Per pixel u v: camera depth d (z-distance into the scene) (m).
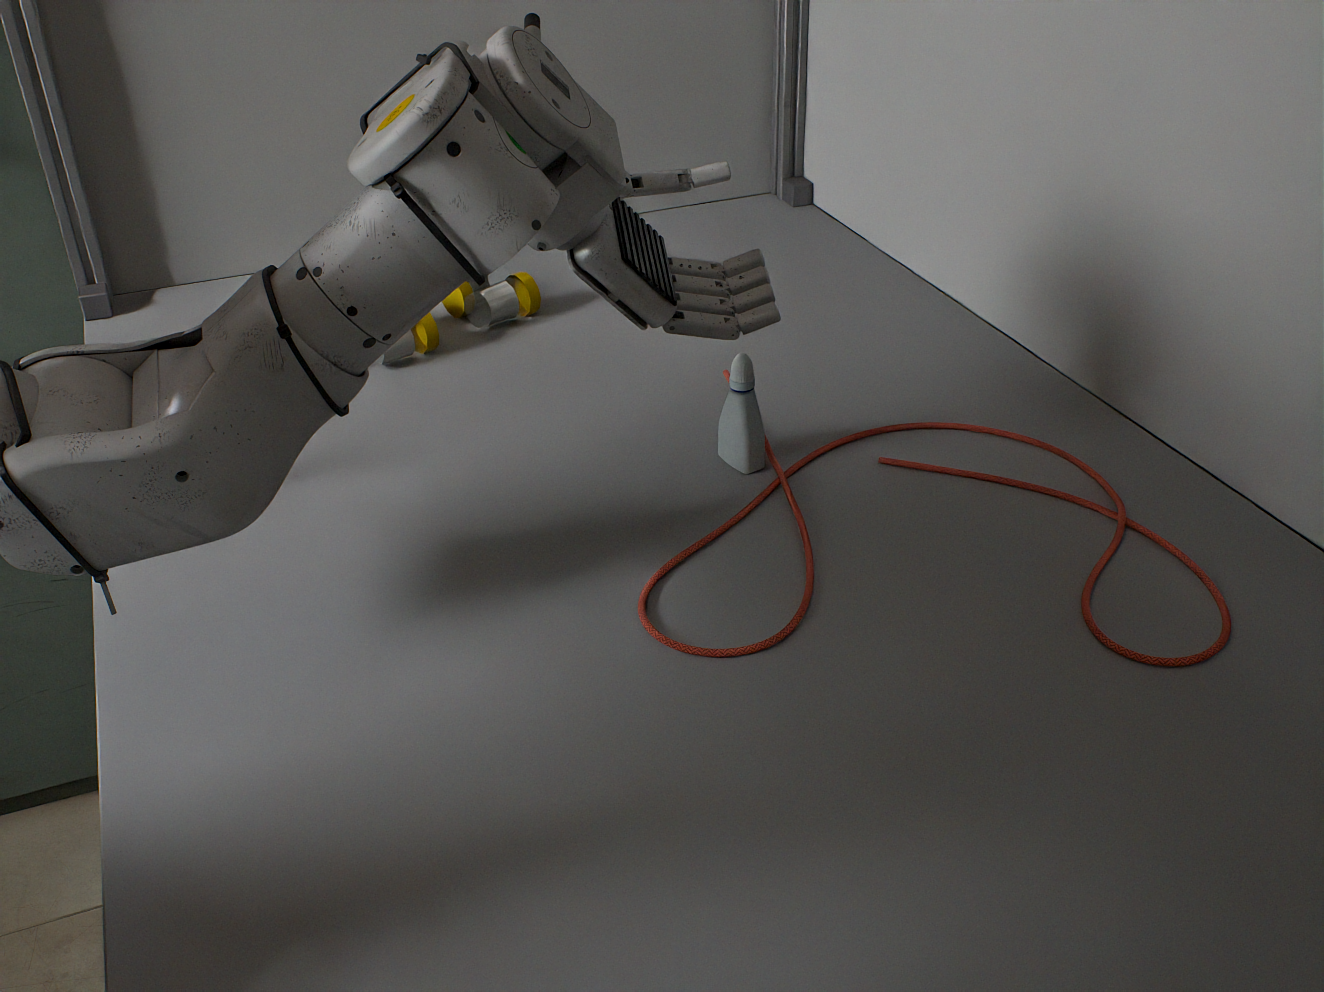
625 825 0.713
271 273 0.772
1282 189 0.888
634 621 0.868
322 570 0.925
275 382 0.734
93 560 0.740
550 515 0.980
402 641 0.854
